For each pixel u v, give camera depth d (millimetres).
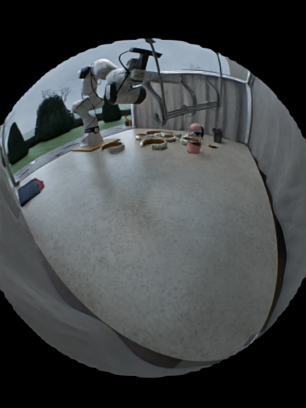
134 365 61
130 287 190
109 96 379
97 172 517
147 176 458
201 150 684
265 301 125
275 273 159
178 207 328
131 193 384
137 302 170
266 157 445
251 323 103
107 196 380
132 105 1244
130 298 175
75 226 295
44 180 534
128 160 590
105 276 204
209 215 301
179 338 120
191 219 295
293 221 185
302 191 148
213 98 838
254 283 162
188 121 1119
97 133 856
